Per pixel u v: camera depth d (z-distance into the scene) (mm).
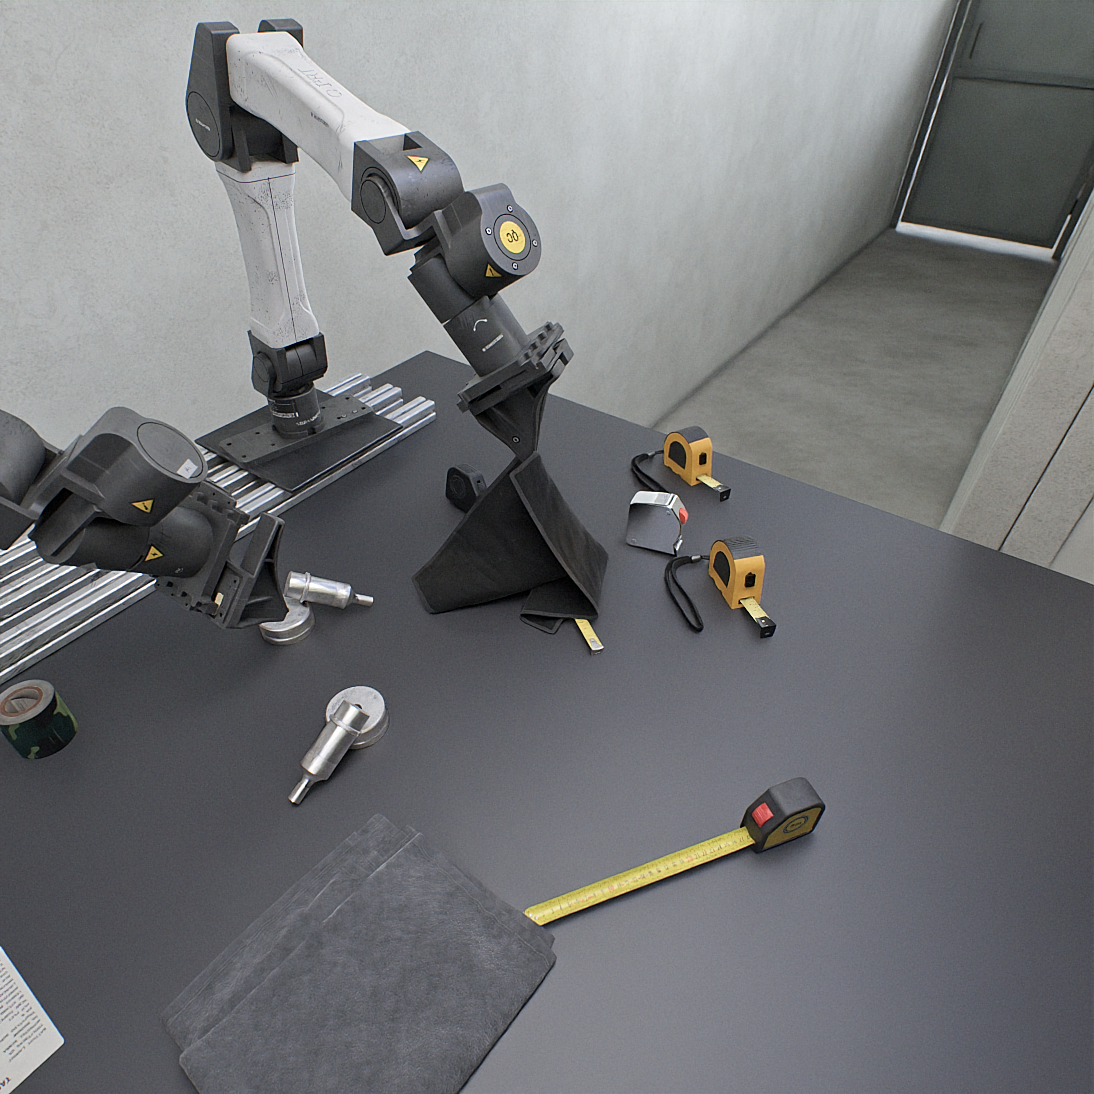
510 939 501
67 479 458
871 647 734
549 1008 479
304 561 819
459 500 892
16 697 610
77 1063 450
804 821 557
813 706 675
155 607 758
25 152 842
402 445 1012
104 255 955
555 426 1061
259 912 522
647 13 1734
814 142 3071
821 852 566
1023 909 535
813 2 2501
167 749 626
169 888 534
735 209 2650
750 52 2257
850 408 2963
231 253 1101
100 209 930
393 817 581
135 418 477
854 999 487
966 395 3071
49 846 557
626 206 2005
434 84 1293
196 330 1103
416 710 663
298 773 610
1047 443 876
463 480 874
